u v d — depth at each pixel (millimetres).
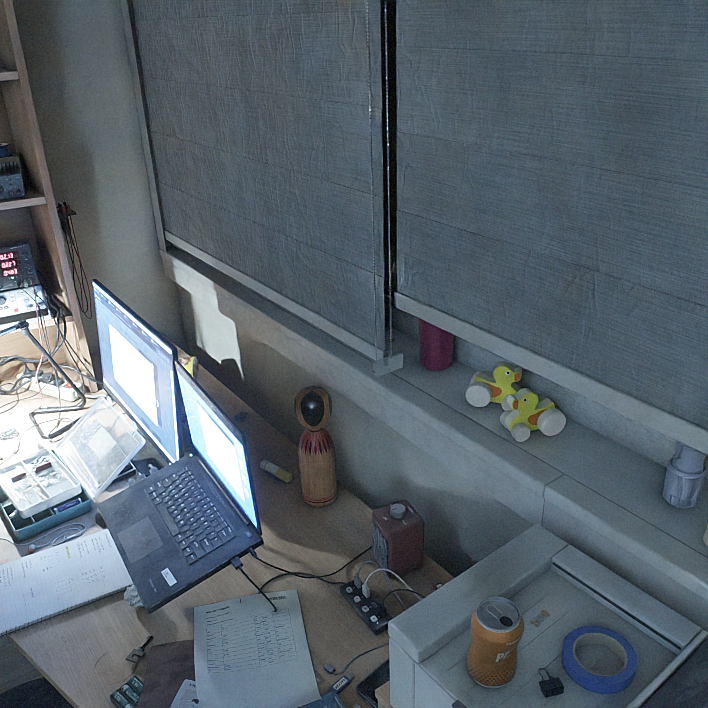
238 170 1789
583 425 1336
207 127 1866
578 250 995
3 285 1961
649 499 1132
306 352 1755
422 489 1597
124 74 2176
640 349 957
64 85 2083
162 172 2231
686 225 848
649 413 969
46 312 2080
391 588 1393
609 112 889
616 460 1231
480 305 1197
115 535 1408
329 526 1584
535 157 1007
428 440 1429
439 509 1564
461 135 1116
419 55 1137
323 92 1389
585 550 1148
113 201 2299
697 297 865
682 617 940
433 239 1245
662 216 871
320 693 1193
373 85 1257
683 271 870
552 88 948
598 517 1098
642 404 975
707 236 830
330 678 1220
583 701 858
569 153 958
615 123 887
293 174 1573
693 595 990
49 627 1338
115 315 1779
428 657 929
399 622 955
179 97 1957
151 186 2312
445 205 1195
